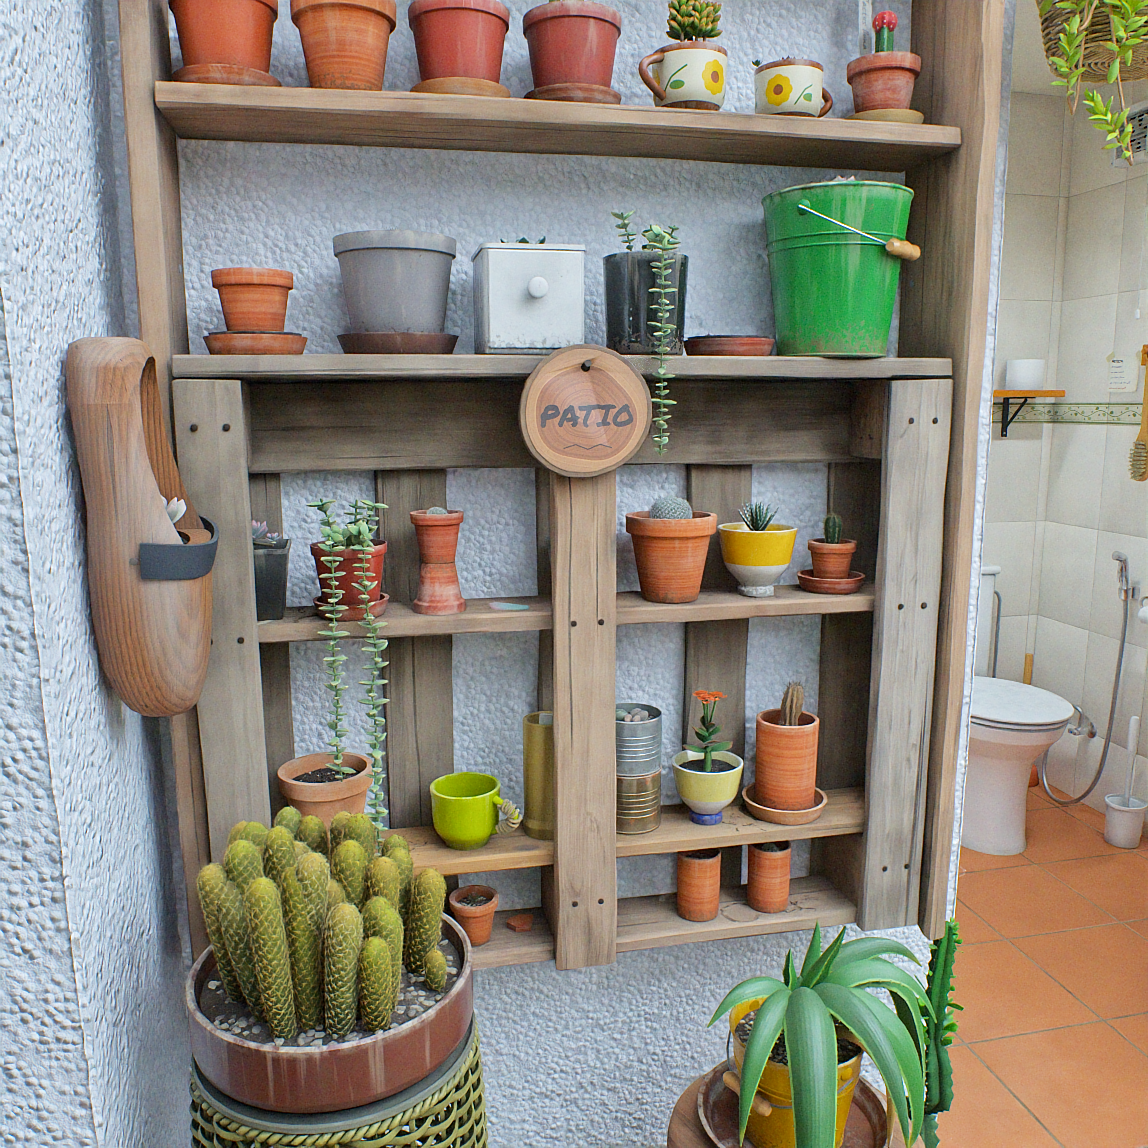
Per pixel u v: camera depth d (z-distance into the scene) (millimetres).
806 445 1008
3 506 608
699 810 1003
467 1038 777
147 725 910
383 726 1006
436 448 932
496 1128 1118
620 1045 1132
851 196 862
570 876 942
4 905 652
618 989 1117
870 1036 831
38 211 650
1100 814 3033
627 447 861
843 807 1051
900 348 1034
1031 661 3231
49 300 669
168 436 815
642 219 969
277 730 966
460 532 988
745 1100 840
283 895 677
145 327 797
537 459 847
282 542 929
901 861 1018
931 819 1011
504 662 1021
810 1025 837
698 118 851
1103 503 2983
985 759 2734
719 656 1049
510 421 942
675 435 979
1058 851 2785
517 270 839
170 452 768
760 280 1004
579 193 952
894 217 880
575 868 942
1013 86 2915
